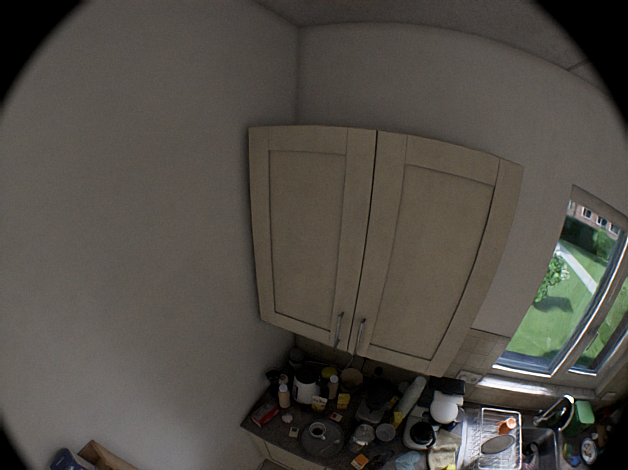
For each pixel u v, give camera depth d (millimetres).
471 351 970
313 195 657
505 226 449
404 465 826
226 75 499
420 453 876
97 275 356
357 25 582
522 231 667
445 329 651
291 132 589
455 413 778
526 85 417
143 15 210
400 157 505
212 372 782
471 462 729
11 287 171
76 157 252
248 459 1237
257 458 1382
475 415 1000
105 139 296
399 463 838
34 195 193
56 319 268
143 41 253
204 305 691
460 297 589
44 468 145
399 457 876
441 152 456
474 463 742
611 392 484
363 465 829
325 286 777
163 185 465
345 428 1053
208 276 683
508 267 750
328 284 769
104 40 180
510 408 966
